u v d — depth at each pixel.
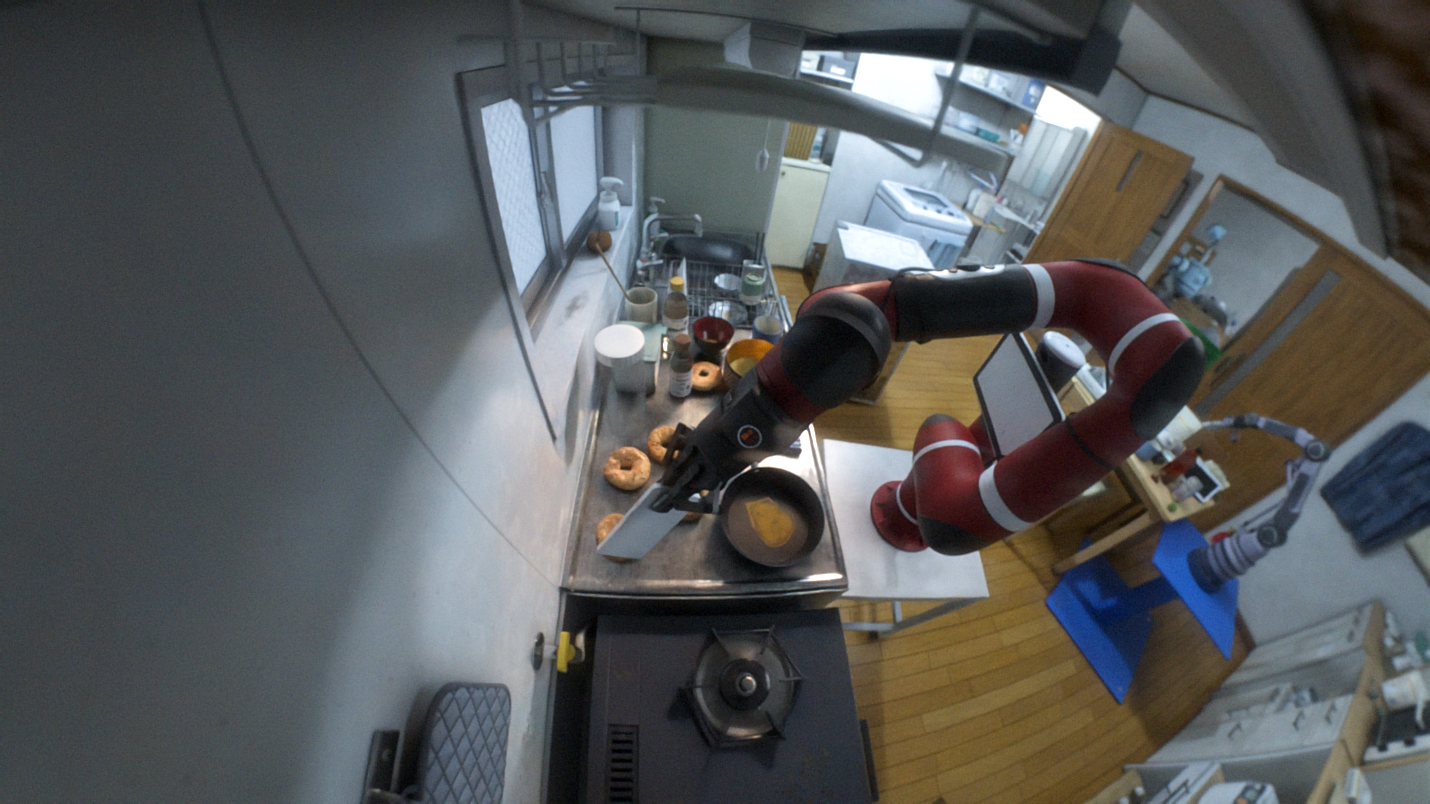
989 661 1.196
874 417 2.075
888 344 0.329
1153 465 1.134
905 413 2.131
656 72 1.060
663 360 0.957
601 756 0.420
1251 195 1.223
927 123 0.172
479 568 0.296
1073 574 1.463
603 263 0.847
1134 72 1.610
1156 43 1.069
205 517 0.072
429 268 0.220
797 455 0.810
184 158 0.055
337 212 0.133
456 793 0.159
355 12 0.103
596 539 0.607
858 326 0.311
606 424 0.798
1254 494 1.271
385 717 0.145
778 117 0.140
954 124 2.211
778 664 0.551
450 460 0.261
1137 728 0.917
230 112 0.066
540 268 0.724
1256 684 0.740
